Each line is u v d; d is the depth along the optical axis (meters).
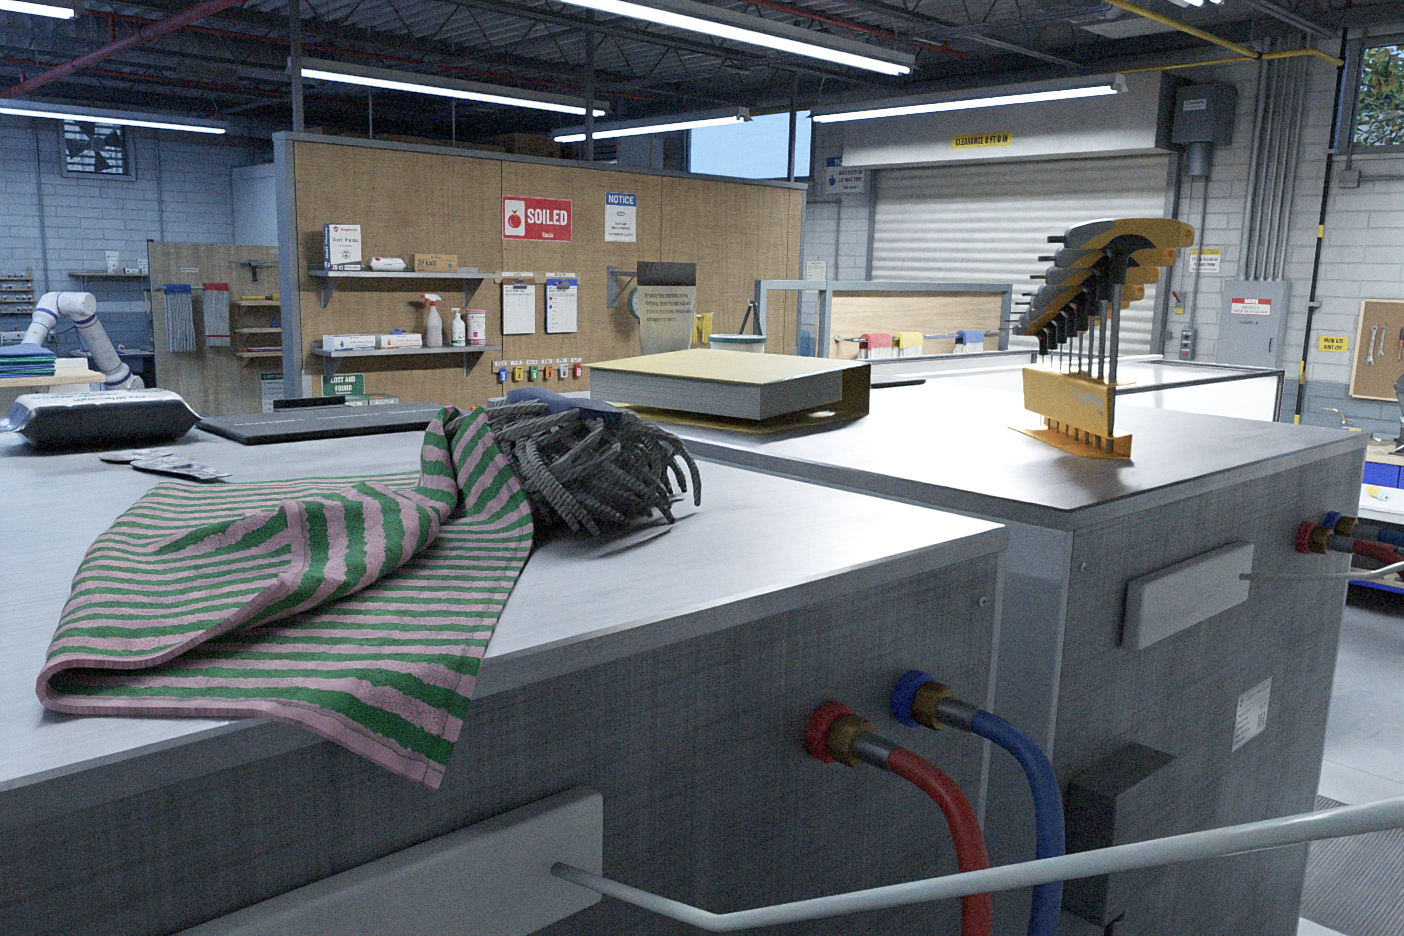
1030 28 7.880
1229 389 4.239
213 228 11.547
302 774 0.524
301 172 5.510
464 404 6.355
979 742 0.953
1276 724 1.489
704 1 5.685
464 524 0.868
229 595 0.659
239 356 7.856
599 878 0.583
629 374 1.533
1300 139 6.666
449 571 0.737
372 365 5.931
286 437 1.255
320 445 1.240
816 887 0.822
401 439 1.295
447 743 0.544
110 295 10.977
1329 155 6.485
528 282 6.482
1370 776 4.126
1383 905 3.257
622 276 6.994
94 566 0.678
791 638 0.757
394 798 0.561
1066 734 1.064
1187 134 6.866
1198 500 1.193
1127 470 1.211
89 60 7.228
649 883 0.698
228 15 6.362
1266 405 4.146
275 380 8.059
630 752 0.669
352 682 0.539
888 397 1.851
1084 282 1.320
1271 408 4.134
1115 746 1.145
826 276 9.529
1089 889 1.080
